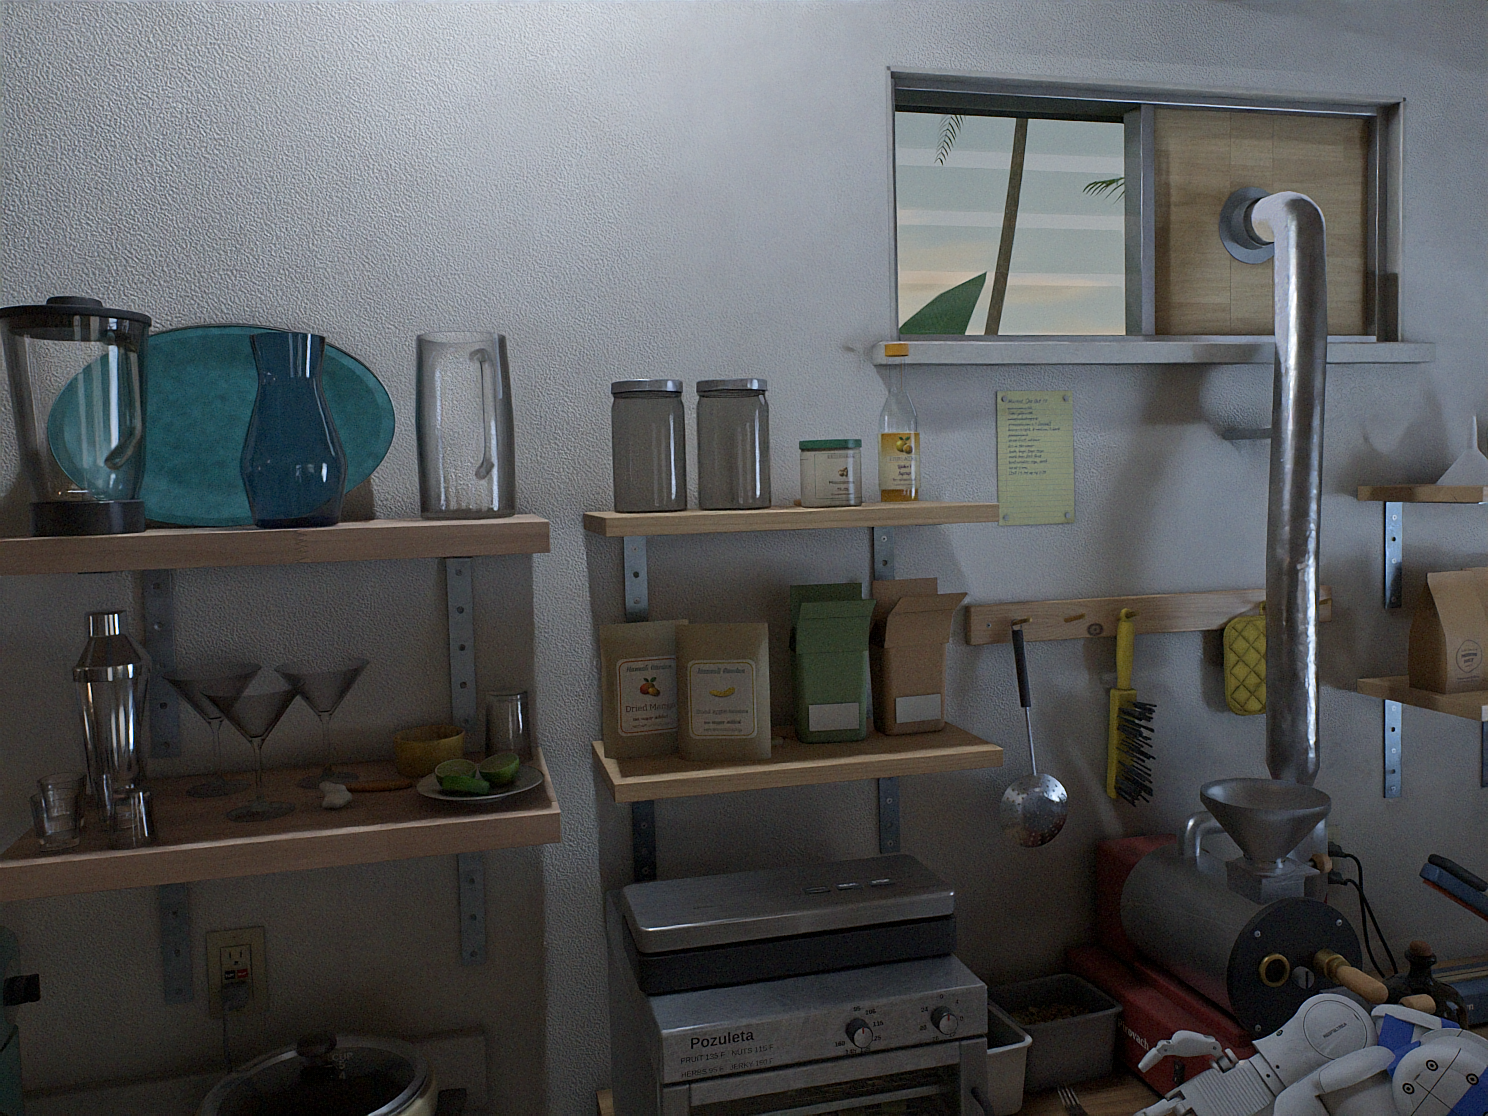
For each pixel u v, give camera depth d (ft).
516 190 5.098
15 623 4.697
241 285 4.843
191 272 4.794
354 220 4.939
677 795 4.600
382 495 5.021
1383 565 6.323
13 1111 4.365
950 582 5.699
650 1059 3.999
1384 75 6.171
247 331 4.775
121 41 4.691
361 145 4.932
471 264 5.066
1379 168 6.308
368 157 4.941
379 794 4.534
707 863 5.462
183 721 4.869
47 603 4.722
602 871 5.340
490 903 5.221
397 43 4.948
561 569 5.226
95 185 4.692
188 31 4.749
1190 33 5.877
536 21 5.085
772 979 4.172
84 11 4.654
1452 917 6.550
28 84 4.618
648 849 5.373
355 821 4.207
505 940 5.245
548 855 5.275
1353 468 6.245
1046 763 5.877
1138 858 5.608
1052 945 5.935
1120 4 5.773
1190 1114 4.185
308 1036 4.261
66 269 4.681
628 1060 4.573
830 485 4.908
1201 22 5.889
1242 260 6.195
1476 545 6.468
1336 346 6.046
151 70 4.722
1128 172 6.087
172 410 4.658
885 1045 3.998
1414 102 6.226
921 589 5.325
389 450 5.019
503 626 5.175
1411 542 6.361
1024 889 5.880
